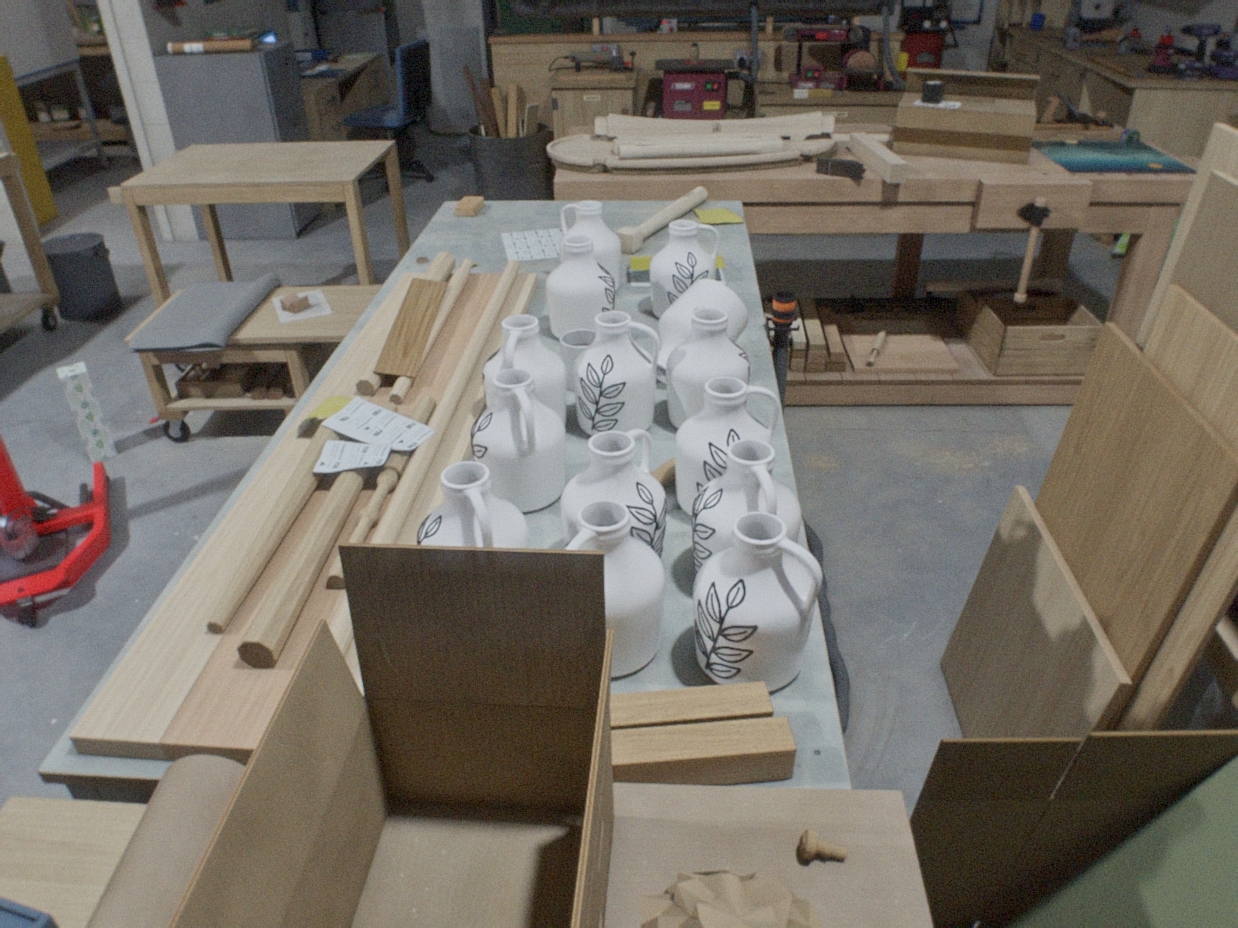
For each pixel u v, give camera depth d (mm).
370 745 771
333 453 1435
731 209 2689
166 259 5023
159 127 4934
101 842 934
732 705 1012
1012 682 1909
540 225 2595
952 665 2240
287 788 626
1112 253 4749
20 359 3972
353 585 709
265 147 3744
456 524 1133
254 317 3167
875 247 4942
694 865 781
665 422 1640
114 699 1056
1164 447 1490
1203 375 1427
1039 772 1242
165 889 775
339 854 702
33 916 733
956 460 3130
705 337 1526
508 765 793
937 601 2524
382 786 804
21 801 977
